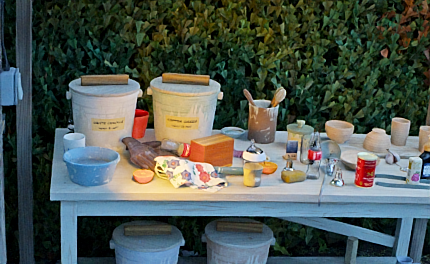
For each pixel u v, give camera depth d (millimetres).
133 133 3414
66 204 2957
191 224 4159
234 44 3602
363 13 3639
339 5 3575
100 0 3471
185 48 3617
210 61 3849
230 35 3596
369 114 3858
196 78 3260
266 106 3492
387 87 3782
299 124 3388
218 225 3377
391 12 3644
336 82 3732
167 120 3247
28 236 3697
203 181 3023
